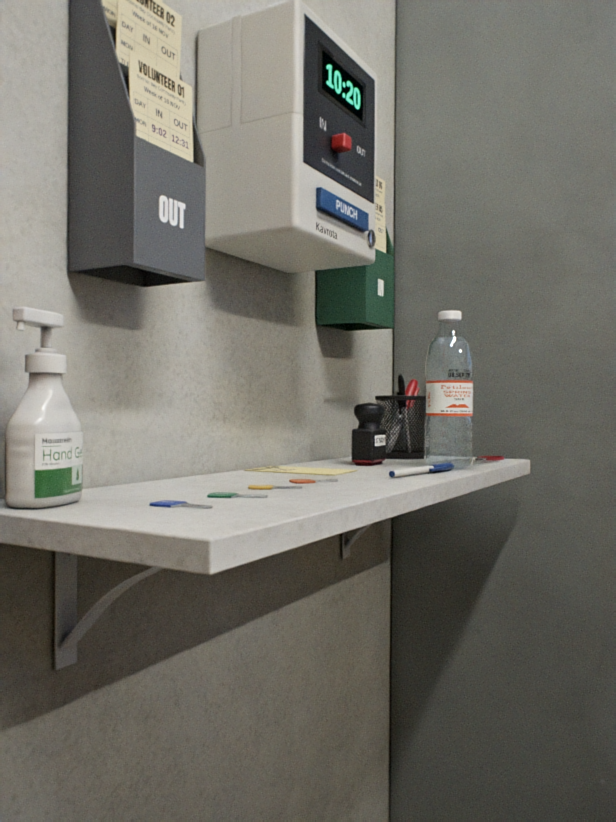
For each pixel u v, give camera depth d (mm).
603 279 1115
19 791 615
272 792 963
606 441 1113
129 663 728
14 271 606
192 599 814
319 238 783
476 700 1217
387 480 767
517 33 1182
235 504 567
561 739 1147
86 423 676
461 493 816
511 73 1187
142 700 745
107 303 698
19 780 615
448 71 1242
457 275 1234
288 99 742
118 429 712
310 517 517
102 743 697
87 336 676
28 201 618
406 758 1282
